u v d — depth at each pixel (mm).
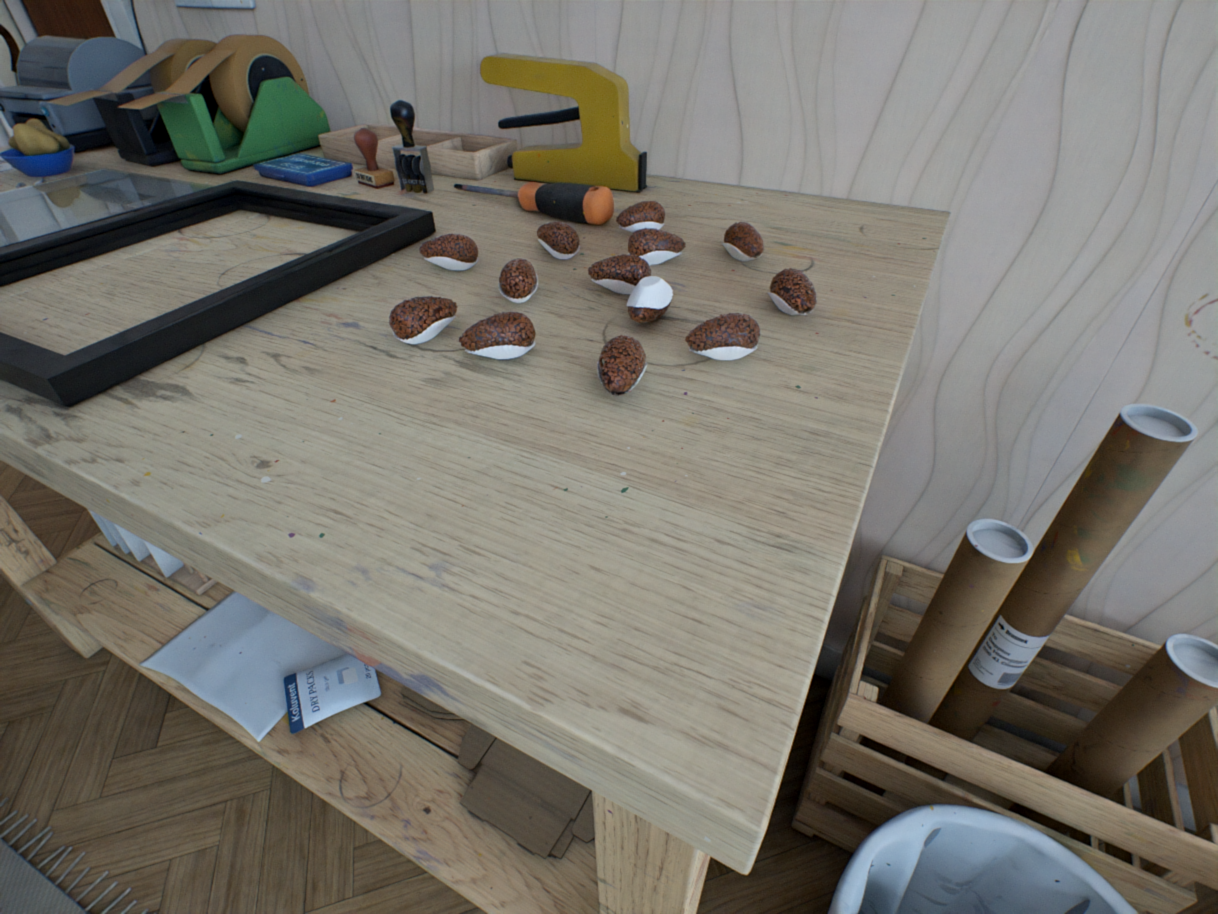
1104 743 599
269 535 257
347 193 654
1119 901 518
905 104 560
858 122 584
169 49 751
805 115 602
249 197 603
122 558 1006
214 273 483
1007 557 533
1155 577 693
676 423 317
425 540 254
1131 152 506
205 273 483
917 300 430
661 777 179
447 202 625
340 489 279
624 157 626
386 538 255
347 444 306
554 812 681
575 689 200
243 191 602
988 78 523
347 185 680
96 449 305
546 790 699
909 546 826
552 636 216
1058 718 810
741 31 588
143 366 360
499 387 346
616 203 616
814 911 783
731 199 623
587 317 415
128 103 654
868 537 850
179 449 304
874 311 417
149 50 981
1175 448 490
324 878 817
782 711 194
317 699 781
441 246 468
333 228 565
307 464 294
